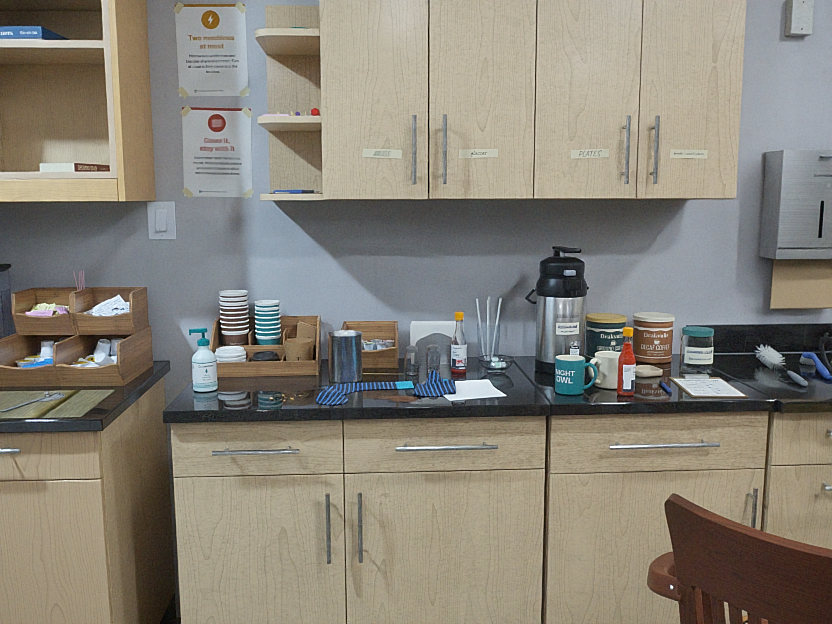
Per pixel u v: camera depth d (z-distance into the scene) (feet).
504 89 7.188
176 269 8.328
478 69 7.148
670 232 8.598
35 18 7.842
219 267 8.353
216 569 6.802
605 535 6.968
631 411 6.736
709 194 7.449
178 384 8.511
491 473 6.827
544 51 7.160
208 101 8.096
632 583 7.053
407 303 8.534
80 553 6.503
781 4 8.308
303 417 6.566
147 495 7.760
